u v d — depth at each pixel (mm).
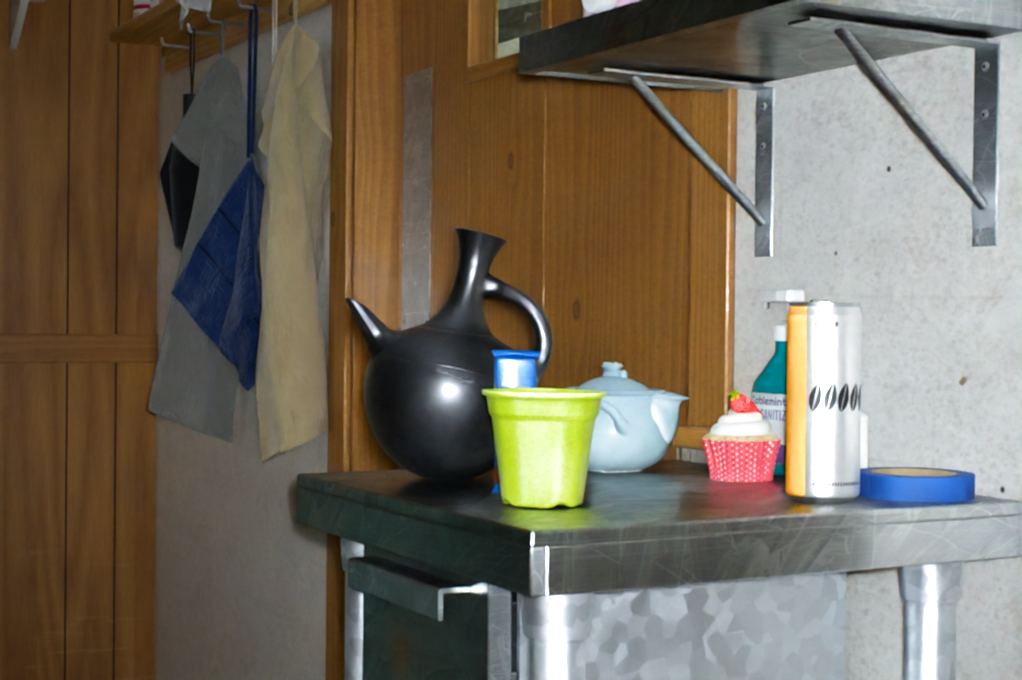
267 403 2563
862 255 1487
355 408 2532
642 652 1228
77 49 3362
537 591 1075
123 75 3409
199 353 2887
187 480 3255
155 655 3447
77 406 3373
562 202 2106
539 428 1184
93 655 3397
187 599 3252
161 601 3410
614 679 1216
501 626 1176
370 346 1387
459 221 2366
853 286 1498
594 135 2036
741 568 1155
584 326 2056
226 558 3041
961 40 1323
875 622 1470
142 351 3423
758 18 1274
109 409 3405
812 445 1250
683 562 1131
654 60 1485
